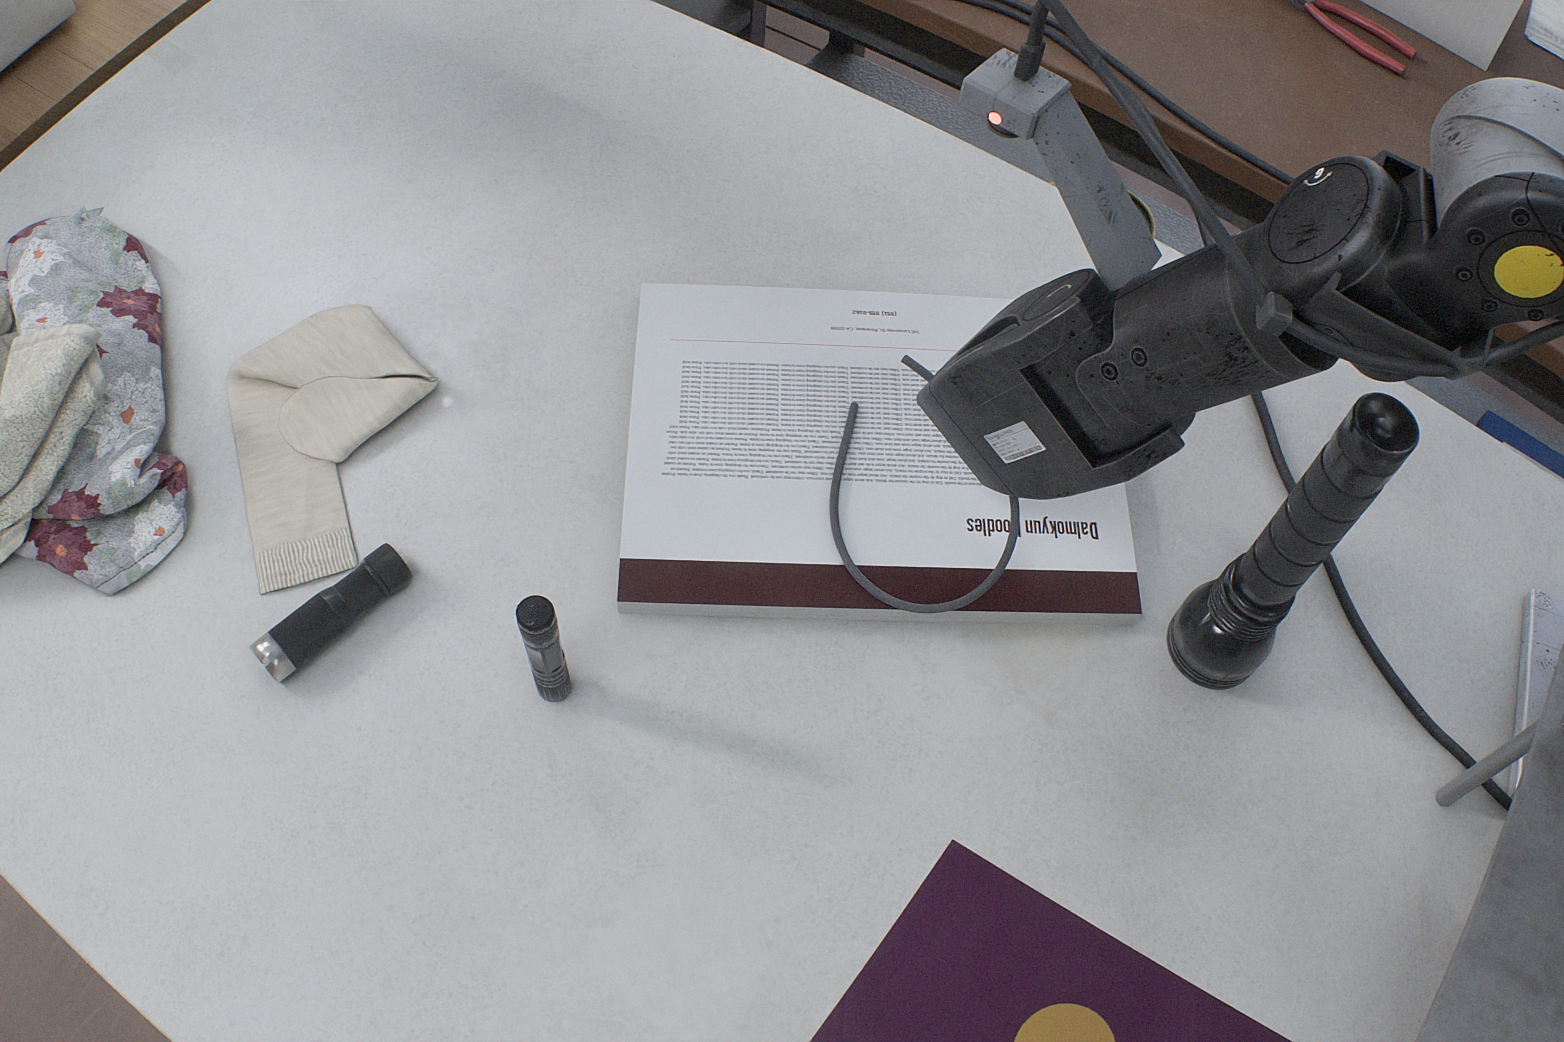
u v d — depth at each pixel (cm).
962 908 63.2
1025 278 83.5
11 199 82.9
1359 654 71.5
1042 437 59.4
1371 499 54.0
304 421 74.2
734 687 68.4
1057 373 56.6
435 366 77.2
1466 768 67.9
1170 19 99.1
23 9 86.6
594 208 84.2
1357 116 95.4
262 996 58.2
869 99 91.0
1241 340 49.0
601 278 81.3
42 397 65.8
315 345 76.4
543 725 66.7
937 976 61.4
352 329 76.7
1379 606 73.2
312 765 64.5
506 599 70.0
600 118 88.5
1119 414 56.0
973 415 61.3
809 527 71.7
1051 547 72.1
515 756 65.7
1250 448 78.1
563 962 60.6
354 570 68.0
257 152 85.7
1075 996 61.2
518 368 77.5
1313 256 44.1
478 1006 59.2
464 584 70.3
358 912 60.9
